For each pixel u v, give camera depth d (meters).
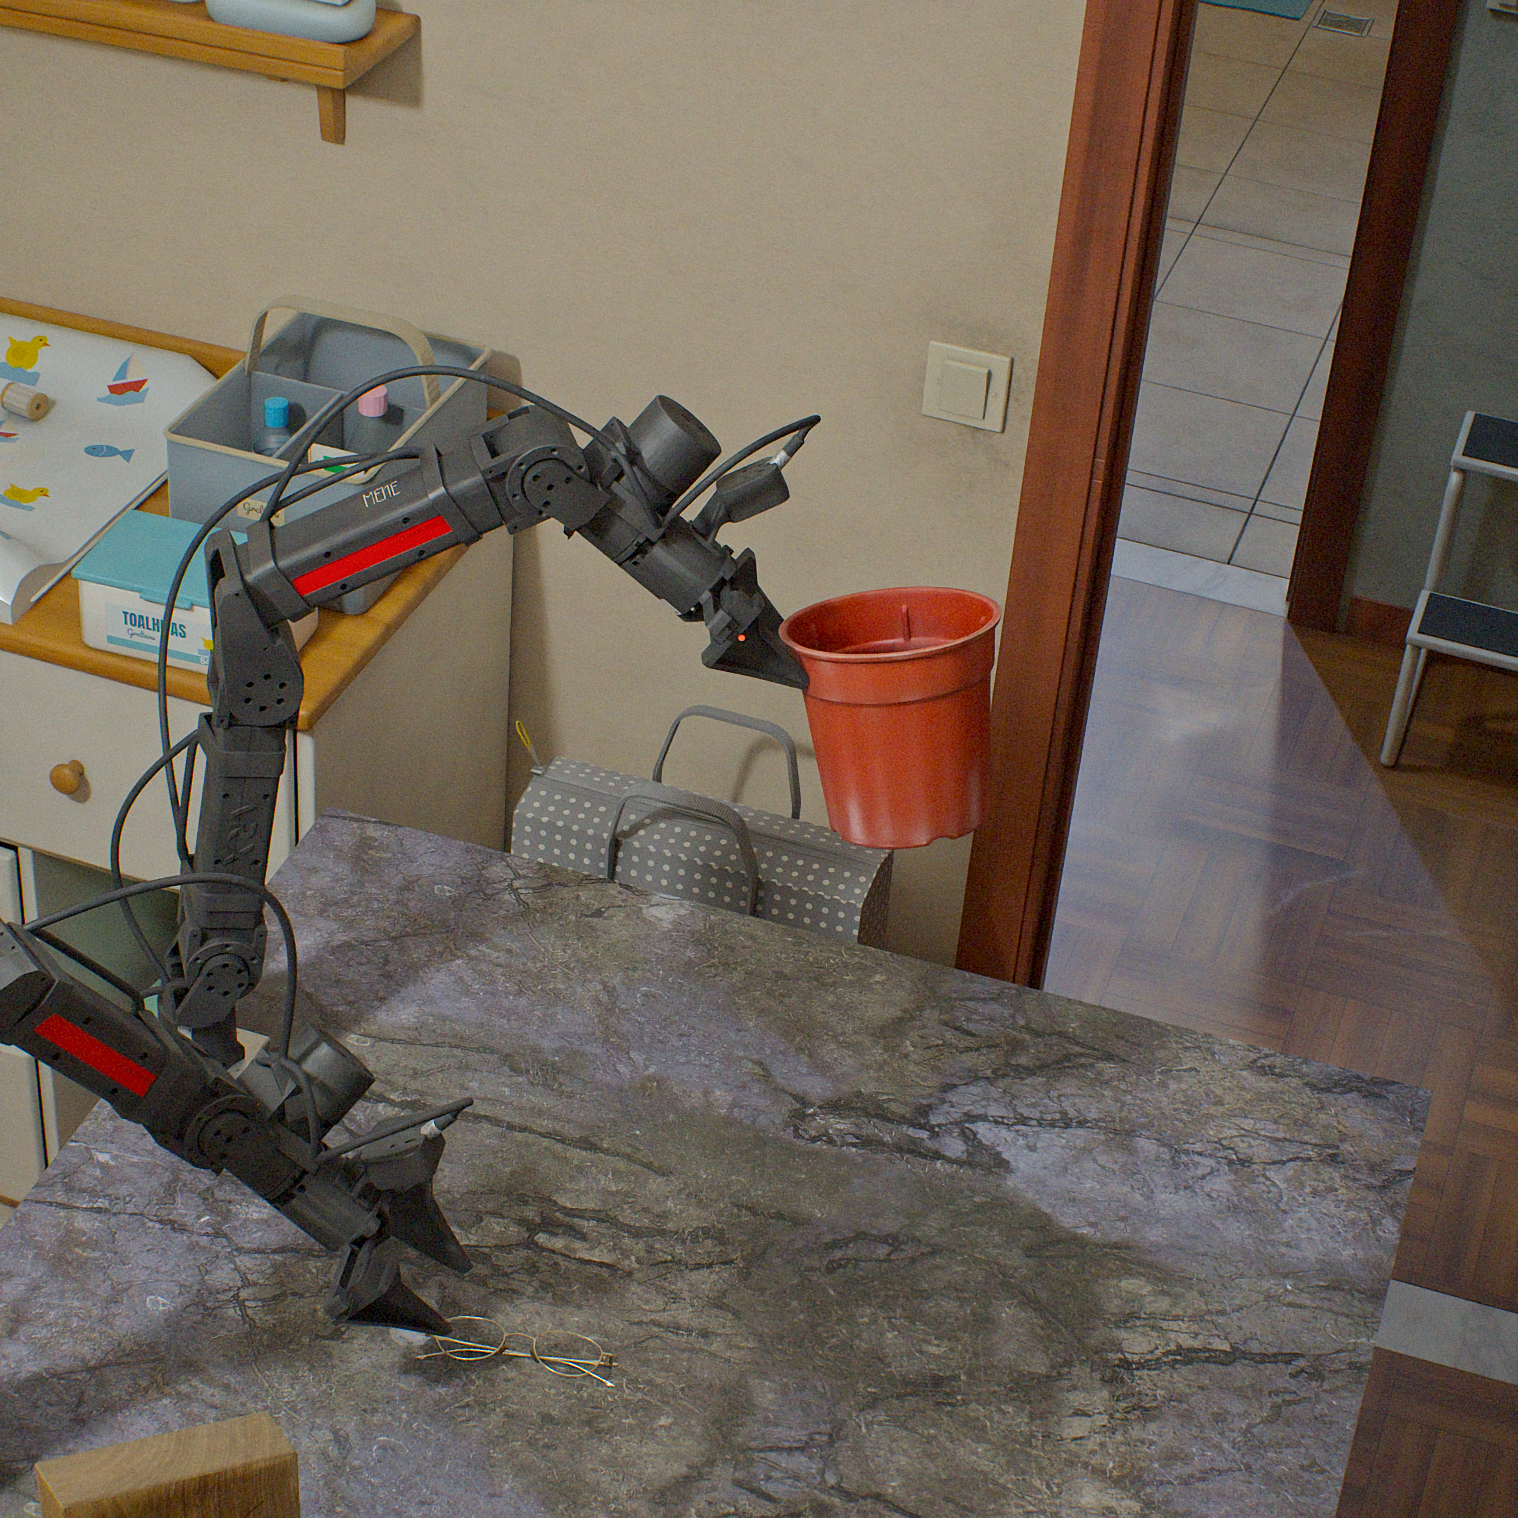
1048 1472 2.088
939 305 2.874
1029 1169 2.347
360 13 2.809
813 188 2.853
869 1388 2.143
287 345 3.028
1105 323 2.819
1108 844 4.147
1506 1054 3.831
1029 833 3.160
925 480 2.983
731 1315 2.194
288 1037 2.010
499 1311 2.179
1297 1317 2.231
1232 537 4.867
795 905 2.957
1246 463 5.077
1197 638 4.605
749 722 3.022
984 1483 2.076
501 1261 2.222
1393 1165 2.378
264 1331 2.144
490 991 2.478
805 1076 2.419
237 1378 2.104
